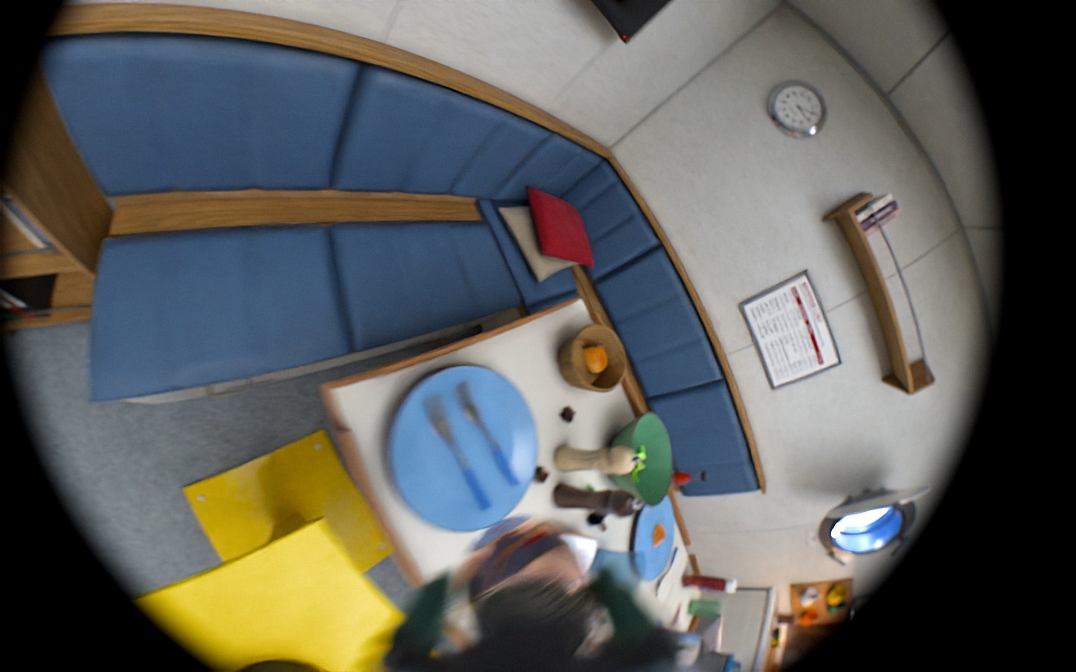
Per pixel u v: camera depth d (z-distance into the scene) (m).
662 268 1.077
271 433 0.618
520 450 0.393
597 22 0.574
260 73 0.322
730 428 0.828
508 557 0.097
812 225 0.649
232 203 0.568
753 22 0.622
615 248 1.240
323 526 0.208
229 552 0.301
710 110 0.892
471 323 1.127
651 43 0.685
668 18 0.591
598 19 0.564
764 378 0.792
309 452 0.656
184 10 0.164
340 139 0.617
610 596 0.063
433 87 0.555
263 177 0.522
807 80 0.555
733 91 0.799
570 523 0.382
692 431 0.969
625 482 0.428
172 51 0.183
